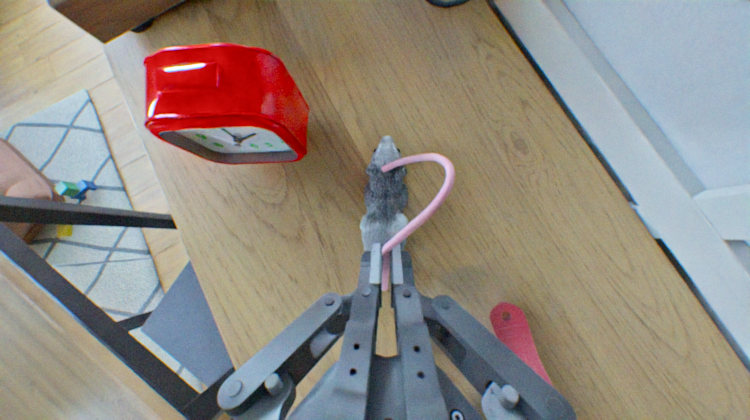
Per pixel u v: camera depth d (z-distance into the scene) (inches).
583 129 10.21
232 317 9.80
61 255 36.85
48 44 41.98
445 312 4.21
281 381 3.64
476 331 3.89
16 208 13.26
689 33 6.33
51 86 40.94
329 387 3.33
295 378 4.02
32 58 41.89
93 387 8.80
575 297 8.96
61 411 8.79
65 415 8.76
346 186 10.08
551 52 9.20
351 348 3.55
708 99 6.59
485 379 3.66
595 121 8.97
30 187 34.17
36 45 42.14
